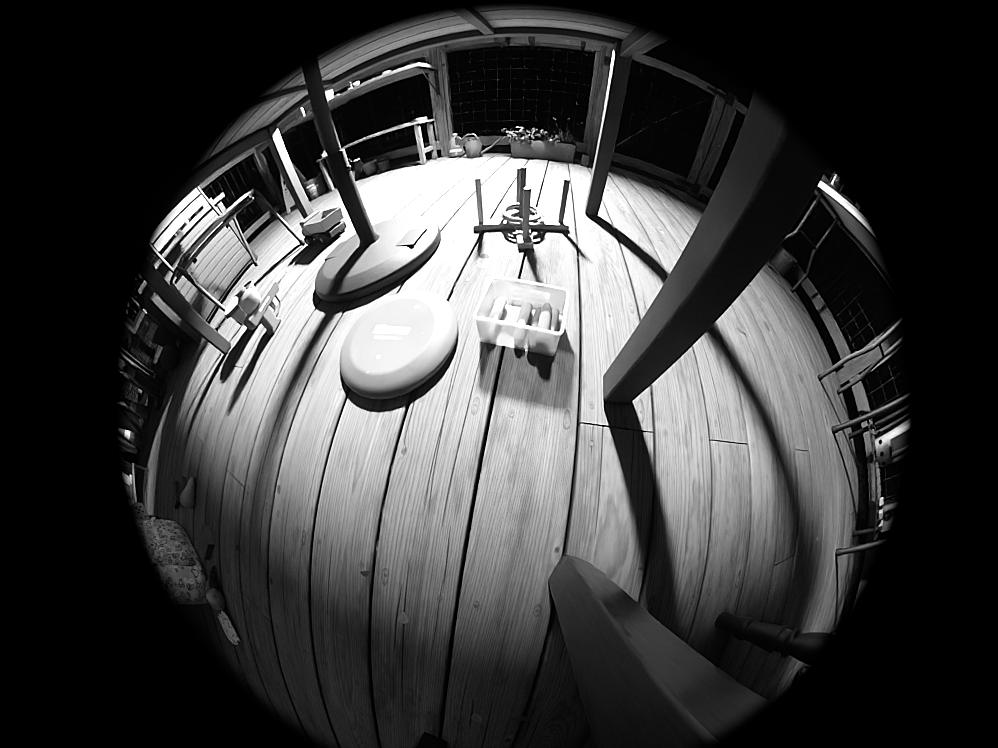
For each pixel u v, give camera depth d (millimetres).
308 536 275
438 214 661
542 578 277
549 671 206
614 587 180
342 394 382
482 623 246
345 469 329
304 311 482
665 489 323
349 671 166
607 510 315
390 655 203
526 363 408
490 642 232
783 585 193
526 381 395
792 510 272
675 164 5323
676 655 55
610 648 78
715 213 96
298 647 160
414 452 345
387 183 970
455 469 337
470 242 563
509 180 832
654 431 367
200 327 283
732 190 69
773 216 55
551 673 204
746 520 285
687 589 250
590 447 353
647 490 324
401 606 248
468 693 181
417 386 377
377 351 382
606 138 371
